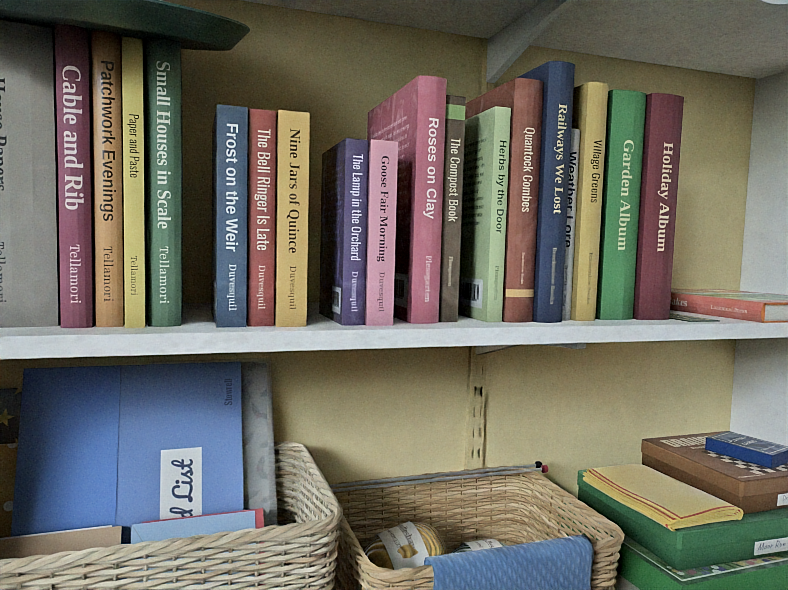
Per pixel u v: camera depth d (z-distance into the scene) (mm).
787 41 864
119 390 731
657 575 756
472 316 683
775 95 1022
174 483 723
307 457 766
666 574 745
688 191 1032
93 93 519
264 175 557
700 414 1082
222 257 547
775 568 774
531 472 901
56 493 683
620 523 856
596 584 697
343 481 877
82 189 517
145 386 743
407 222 633
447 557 631
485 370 924
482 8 770
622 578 818
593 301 690
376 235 588
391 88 851
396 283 666
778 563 782
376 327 583
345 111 833
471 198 686
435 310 627
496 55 854
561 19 800
